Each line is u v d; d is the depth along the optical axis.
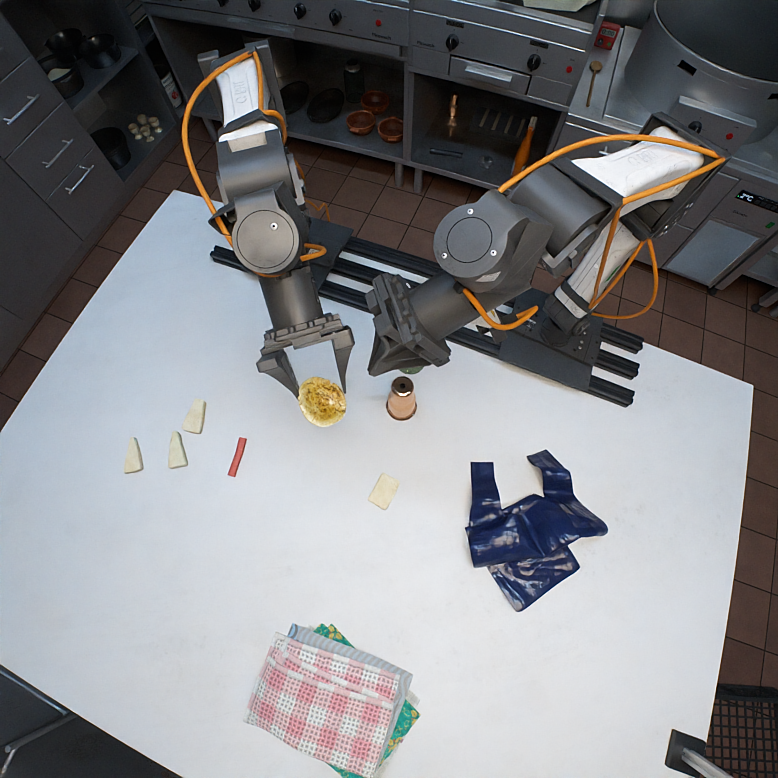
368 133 1.821
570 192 0.326
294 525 0.754
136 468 0.774
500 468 0.789
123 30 1.572
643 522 0.752
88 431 0.813
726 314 1.728
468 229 0.295
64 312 1.733
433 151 1.764
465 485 0.779
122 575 0.719
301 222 0.381
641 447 0.801
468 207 0.295
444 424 0.819
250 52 0.440
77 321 0.903
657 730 0.631
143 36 1.670
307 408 0.491
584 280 0.626
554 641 0.684
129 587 0.712
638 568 0.723
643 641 0.681
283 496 0.772
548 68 1.200
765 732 1.187
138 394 0.841
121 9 1.497
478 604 0.707
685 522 0.750
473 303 0.364
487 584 0.719
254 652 0.679
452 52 1.264
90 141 1.591
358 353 0.870
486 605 0.706
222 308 0.910
